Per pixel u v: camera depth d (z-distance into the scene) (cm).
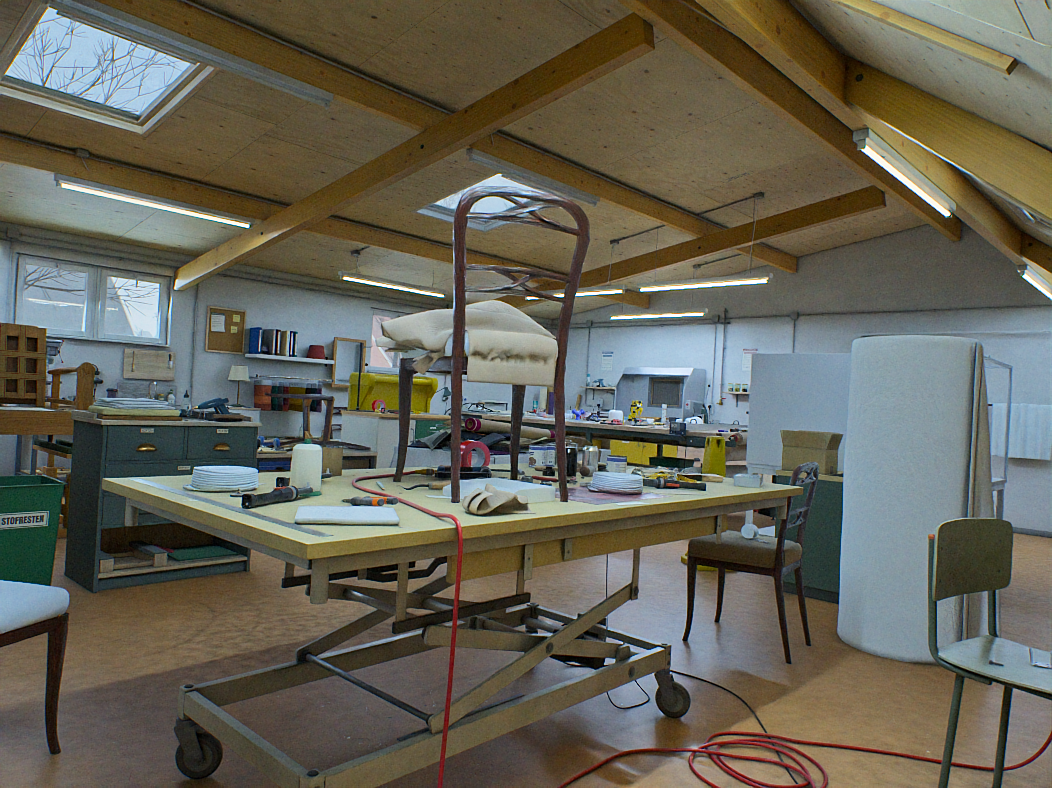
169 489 200.3
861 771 235.7
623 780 221.3
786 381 528.4
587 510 204.6
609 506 215.1
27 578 365.8
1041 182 272.0
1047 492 769.8
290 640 327.0
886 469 351.1
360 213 714.3
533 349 219.0
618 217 769.3
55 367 717.5
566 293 223.3
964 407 345.9
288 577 225.3
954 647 216.2
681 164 647.0
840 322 918.5
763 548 342.6
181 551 441.0
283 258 834.9
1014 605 466.7
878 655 351.7
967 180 472.4
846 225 842.4
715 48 434.1
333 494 208.5
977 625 355.6
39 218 680.3
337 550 145.3
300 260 845.6
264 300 869.0
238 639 324.8
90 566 387.0
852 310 909.4
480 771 221.8
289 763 171.5
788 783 225.3
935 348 343.7
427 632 192.7
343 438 735.1
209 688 213.2
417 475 268.8
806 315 945.6
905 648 344.4
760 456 538.8
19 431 483.8
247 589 404.6
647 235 833.0
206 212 627.7
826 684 310.0
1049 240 546.4
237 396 835.6
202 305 817.1
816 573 451.6
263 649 314.2
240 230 740.2
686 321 1065.2
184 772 208.3
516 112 459.0
